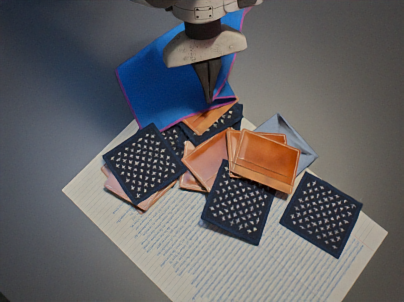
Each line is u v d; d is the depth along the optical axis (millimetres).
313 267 782
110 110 904
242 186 823
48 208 820
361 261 787
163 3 639
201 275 775
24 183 839
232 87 929
